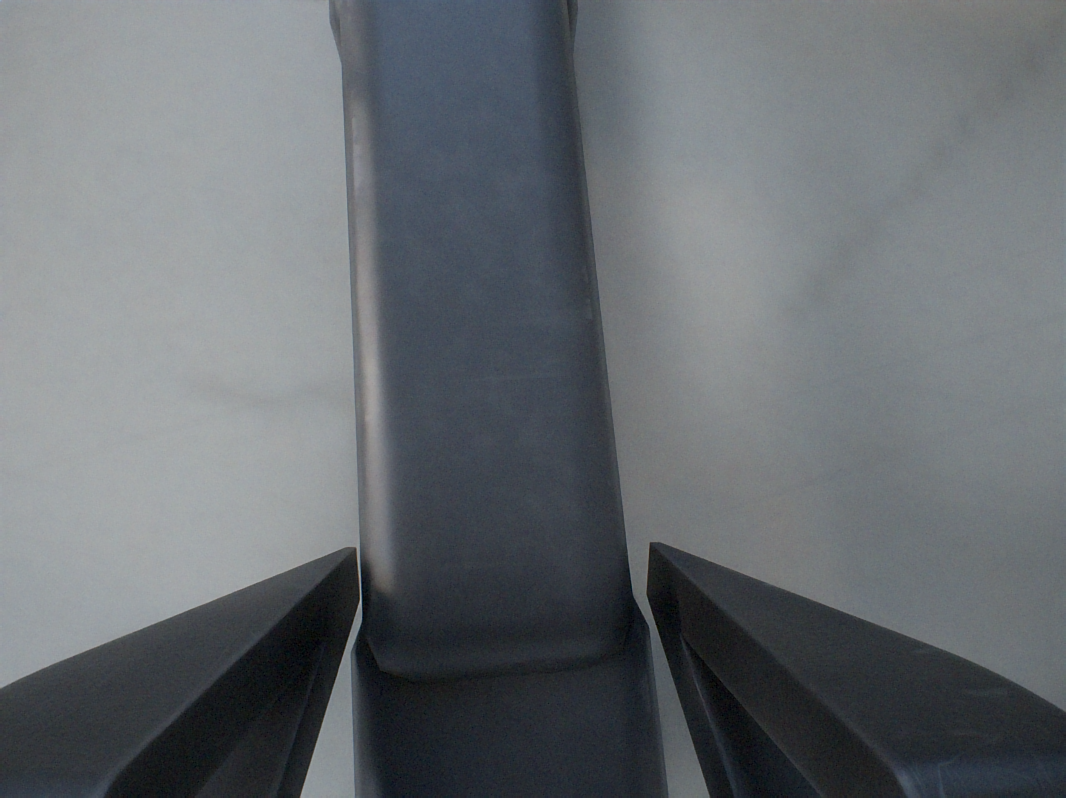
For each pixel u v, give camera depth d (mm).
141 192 181
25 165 182
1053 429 172
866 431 171
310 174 183
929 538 167
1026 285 180
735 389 173
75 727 77
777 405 172
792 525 167
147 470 167
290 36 191
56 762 71
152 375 171
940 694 82
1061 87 192
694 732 123
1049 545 167
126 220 179
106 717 79
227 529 164
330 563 131
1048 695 160
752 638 99
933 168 186
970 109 190
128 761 72
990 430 172
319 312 175
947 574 165
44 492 165
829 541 166
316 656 124
